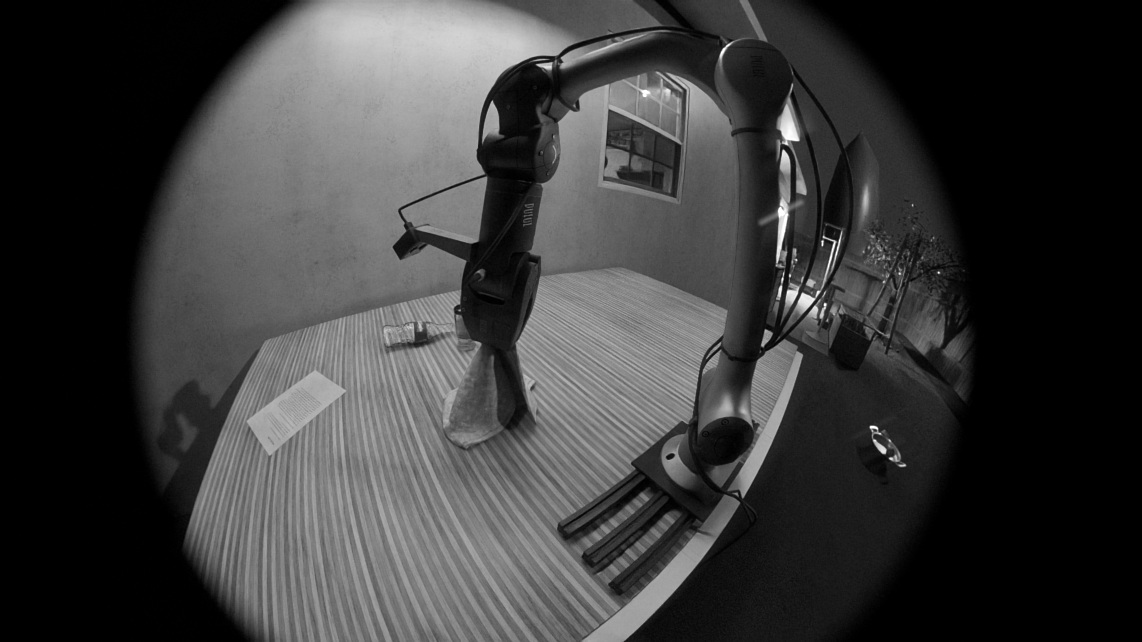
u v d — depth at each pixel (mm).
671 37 135
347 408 407
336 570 175
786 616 438
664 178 1408
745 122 143
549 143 241
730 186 1924
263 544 158
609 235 1326
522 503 310
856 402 1581
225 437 256
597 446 402
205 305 402
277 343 554
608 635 165
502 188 260
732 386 248
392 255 793
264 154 380
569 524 272
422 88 571
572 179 1063
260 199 431
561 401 490
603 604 195
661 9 764
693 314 911
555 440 409
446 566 221
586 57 173
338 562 184
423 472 330
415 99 580
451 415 391
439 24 460
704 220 1839
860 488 846
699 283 2176
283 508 211
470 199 869
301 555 171
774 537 748
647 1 706
